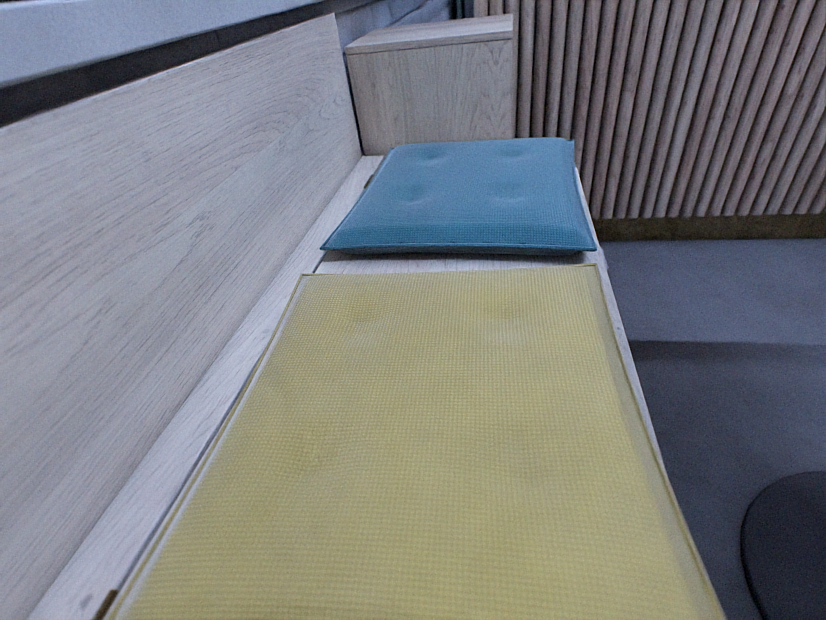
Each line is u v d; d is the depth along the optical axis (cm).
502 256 58.2
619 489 27.2
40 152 29.9
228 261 50.3
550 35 103.3
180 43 45.2
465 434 31.4
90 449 33.9
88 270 33.5
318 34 72.7
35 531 30.0
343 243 59.7
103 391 34.9
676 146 113.1
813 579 61.1
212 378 45.8
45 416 30.5
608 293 49.8
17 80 27.5
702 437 82.2
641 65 104.5
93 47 32.5
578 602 22.9
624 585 23.2
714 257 125.9
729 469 76.8
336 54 80.4
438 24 95.6
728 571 64.8
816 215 123.9
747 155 112.1
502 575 24.2
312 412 34.5
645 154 115.4
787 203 118.3
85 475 33.5
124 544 32.8
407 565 25.1
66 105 31.7
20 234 28.7
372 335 41.6
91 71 35.8
